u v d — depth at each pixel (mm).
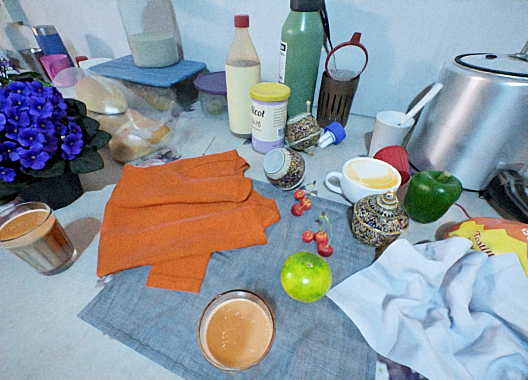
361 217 390
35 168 391
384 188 445
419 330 287
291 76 666
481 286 330
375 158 560
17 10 1098
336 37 680
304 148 609
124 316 336
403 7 590
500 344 280
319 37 614
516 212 444
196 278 375
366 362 300
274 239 435
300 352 307
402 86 687
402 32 618
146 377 287
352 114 766
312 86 693
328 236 441
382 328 323
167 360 299
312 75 669
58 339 315
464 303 305
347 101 675
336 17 654
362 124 738
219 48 832
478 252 339
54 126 418
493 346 283
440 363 266
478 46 579
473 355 287
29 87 426
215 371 292
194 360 300
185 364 296
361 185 445
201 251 392
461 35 579
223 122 763
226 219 445
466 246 327
